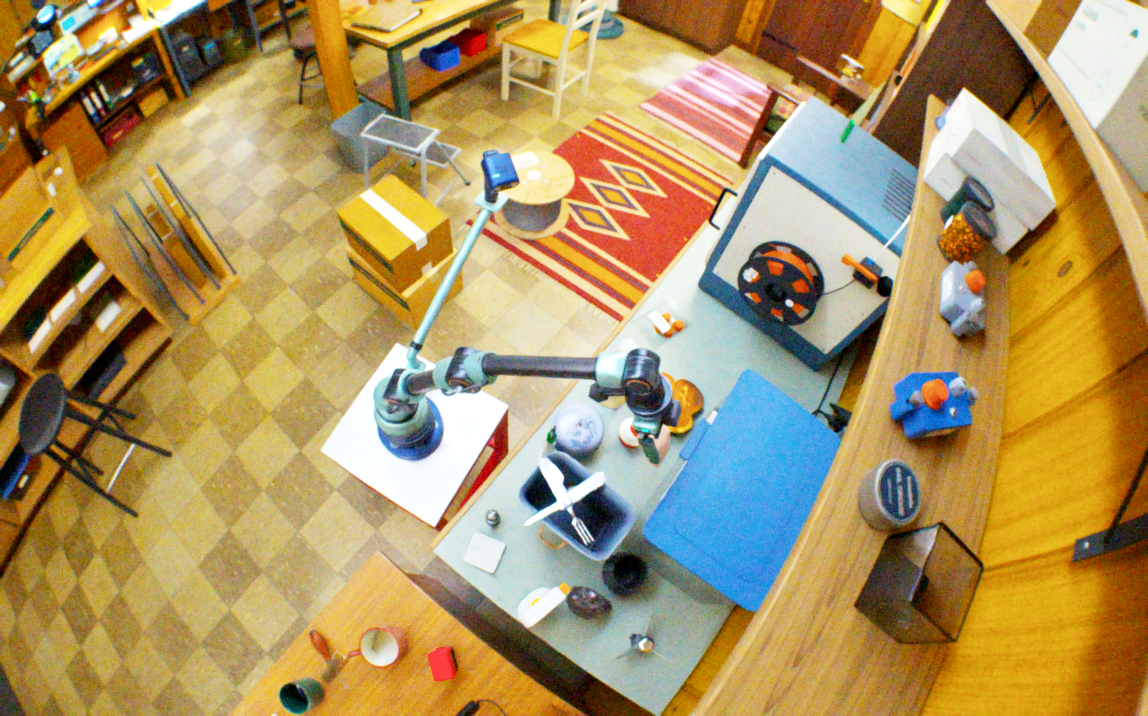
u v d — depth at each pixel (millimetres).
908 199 890
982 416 443
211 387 1779
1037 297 495
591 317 2125
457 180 2443
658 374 654
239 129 2574
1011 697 205
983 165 539
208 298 1932
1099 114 170
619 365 631
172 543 1448
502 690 818
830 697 299
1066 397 351
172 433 1656
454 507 1695
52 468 1344
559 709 799
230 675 1259
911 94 996
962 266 510
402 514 1660
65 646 1068
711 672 789
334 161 2456
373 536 1608
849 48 2977
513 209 2201
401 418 1037
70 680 994
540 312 2111
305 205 2287
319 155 2474
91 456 1522
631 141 2729
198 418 1707
